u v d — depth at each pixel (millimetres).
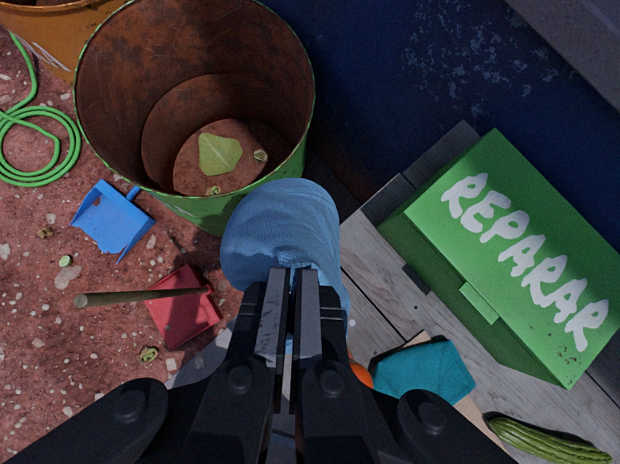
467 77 526
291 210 174
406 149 796
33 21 726
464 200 393
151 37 805
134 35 768
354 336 468
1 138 1203
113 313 1136
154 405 53
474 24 460
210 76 1039
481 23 451
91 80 708
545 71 428
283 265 100
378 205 508
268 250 114
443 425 52
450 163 460
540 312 376
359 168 1086
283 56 837
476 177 400
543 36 364
